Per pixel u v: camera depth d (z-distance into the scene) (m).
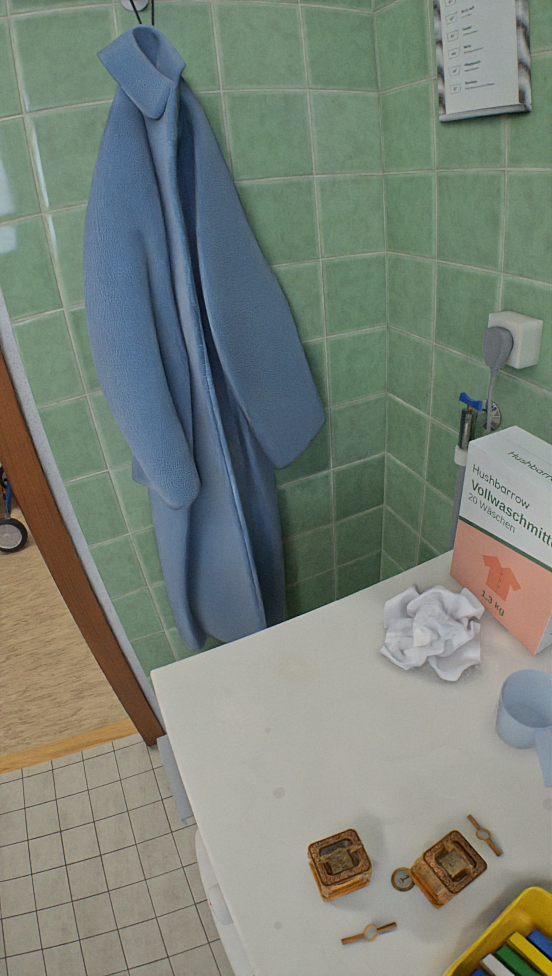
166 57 0.519
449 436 0.884
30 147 0.577
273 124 0.693
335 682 0.541
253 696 0.535
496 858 0.342
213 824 0.404
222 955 0.791
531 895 0.279
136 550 0.972
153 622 1.078
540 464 0.499
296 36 0.630
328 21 0.632
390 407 1.050
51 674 1.531
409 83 0.657
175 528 0.872
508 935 0.279
